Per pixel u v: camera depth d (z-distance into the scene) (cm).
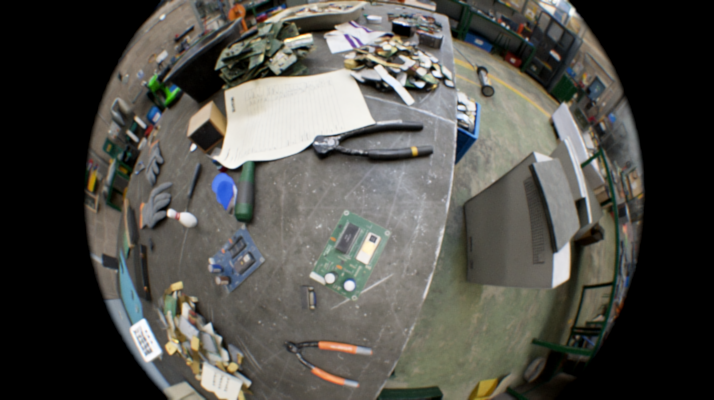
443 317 91.0
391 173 25.9
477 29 213.3
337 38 41.8
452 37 227.1
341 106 30.4
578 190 54.8
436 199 24.6
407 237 23.0
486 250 82.7
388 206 24.3
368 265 21.5
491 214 82.0
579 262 88.6
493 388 54.8
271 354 16.7
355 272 21.2
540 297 85.8
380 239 22.2
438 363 78.1
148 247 20.0
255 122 29.4
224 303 18.9
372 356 17.4
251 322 18.4
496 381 59.5
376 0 95.4
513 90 174.3
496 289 94.4
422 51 37.2
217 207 24.2
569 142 62.6
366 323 19.2
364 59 31.3
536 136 144.2
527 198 57.8
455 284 98.2
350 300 20.3
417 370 77.2
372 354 17.5
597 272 73.0
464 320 88.9
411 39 42.9
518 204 60.4
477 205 97.5
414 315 19.5
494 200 79.9
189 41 133.2
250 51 21.7
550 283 33.1
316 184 25.4
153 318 12.9
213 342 13.1
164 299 13.7
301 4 221.2
